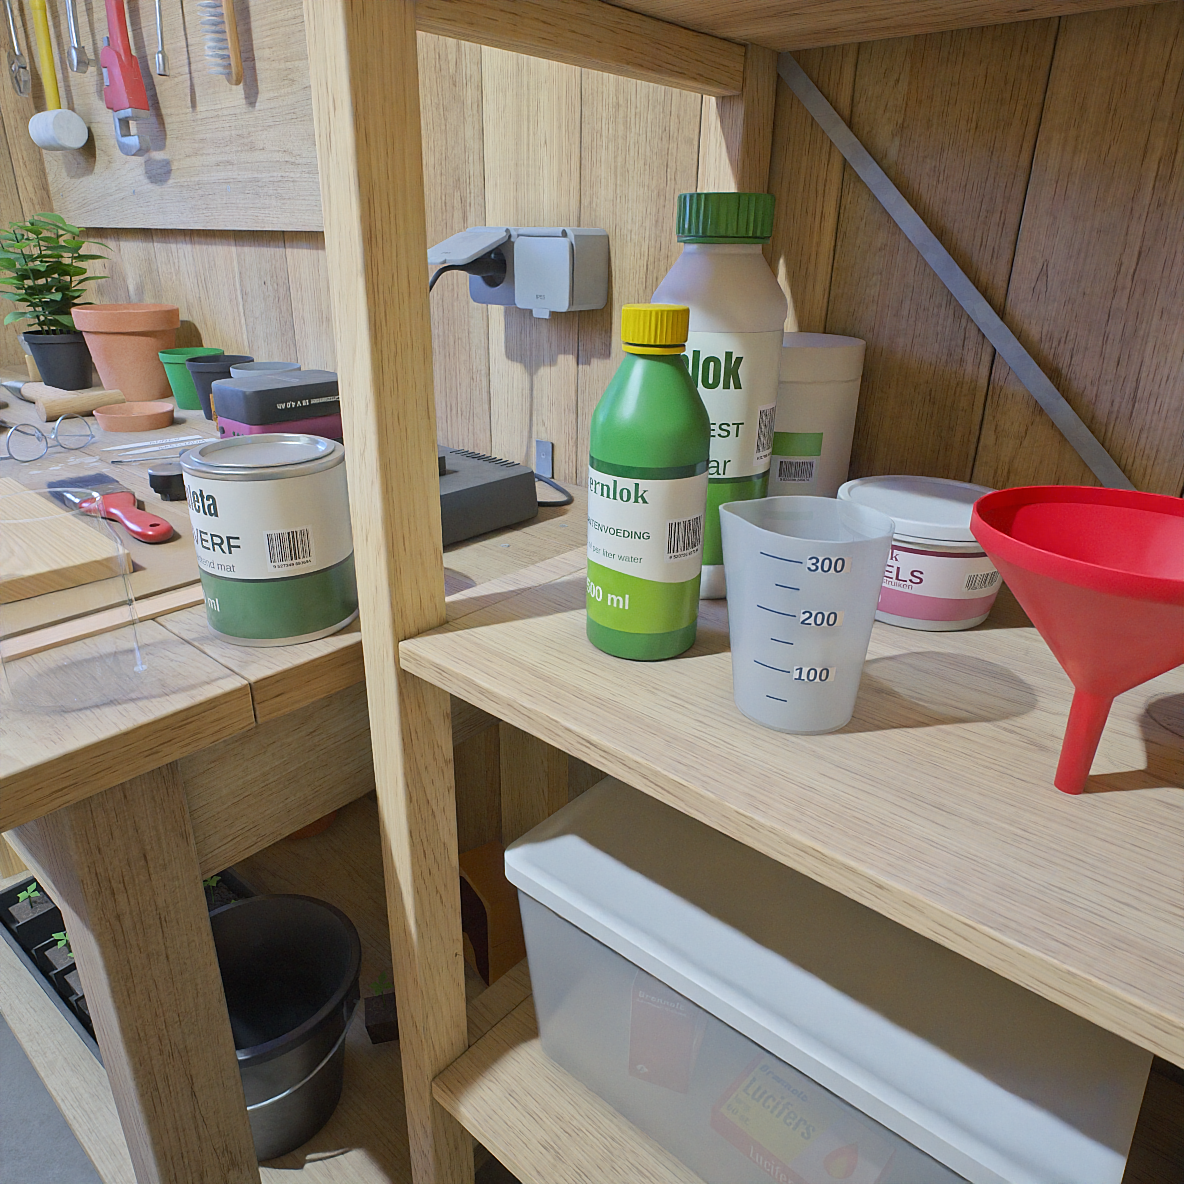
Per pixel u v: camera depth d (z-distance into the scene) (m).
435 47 0.891
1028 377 0.603
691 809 0.393
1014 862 0.343
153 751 0.477
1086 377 0.586
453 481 0.745
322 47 0.410
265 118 1.069
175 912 0.550
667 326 0.443
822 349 0.603
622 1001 0.736
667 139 0.745
